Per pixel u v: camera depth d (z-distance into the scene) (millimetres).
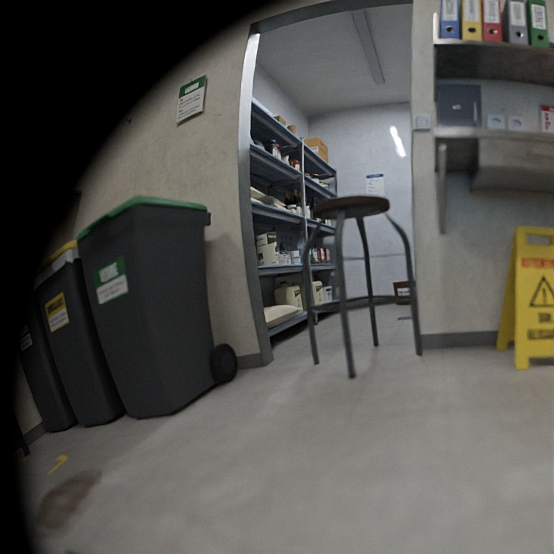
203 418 940
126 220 562
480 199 1286
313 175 2441
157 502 526
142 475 611
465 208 1300
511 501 592
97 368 809
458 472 677
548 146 848
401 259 3512
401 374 1255
